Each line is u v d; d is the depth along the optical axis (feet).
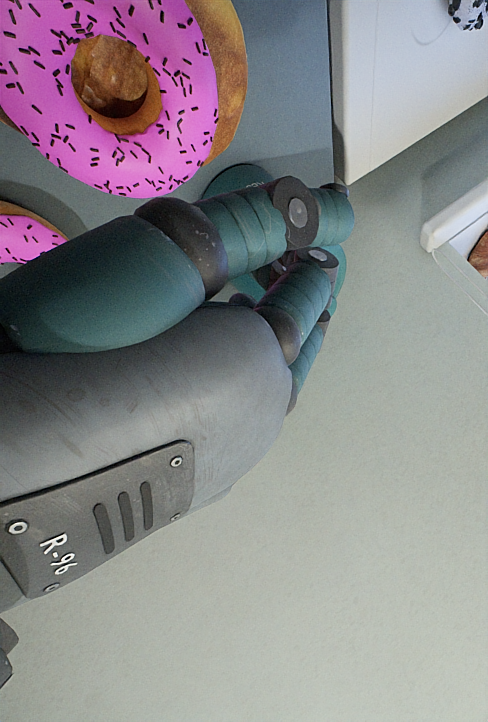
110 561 1.364
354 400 1.566
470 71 1.564
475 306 1.705
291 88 1.075
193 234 0.294
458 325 1.678
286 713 1.324
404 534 1.480
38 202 0.883
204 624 1.353
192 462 0.314
